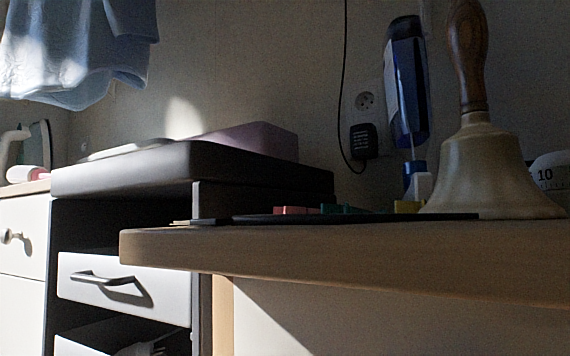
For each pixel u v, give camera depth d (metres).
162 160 0.356
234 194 0.370
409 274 0.119
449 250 0.113
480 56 0.208
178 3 0.980
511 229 0.105
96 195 0.474
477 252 0.108
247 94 0.801
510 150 0.189
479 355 0.167
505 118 0.505
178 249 0.189
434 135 0.559
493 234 0.106
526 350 0.157
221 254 0.171
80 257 0.461
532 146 0.484
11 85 0.727
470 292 0.108
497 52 0.517
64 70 0.668
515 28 0.507
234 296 0.259
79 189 0.453
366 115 0.620
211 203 0.338
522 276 0.101
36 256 0.615
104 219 0.574
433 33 0.573
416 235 0.119
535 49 0.491
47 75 0.673
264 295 0.244
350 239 0.133
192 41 0.931
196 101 0.902
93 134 1.201
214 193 0.343
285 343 0.231
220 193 0.351
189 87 0.923
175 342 0.612
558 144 0.467
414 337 0.185
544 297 0.098
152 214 0.657
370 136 0.574
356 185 0.629
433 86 0.566
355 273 0.130
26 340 0.611
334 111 0.667
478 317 0.169
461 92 0.215
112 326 0.564
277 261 0.151
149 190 0.420
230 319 0.259
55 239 0.506
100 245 0.564
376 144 0.588
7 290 0.679
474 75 0.209
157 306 0.360
